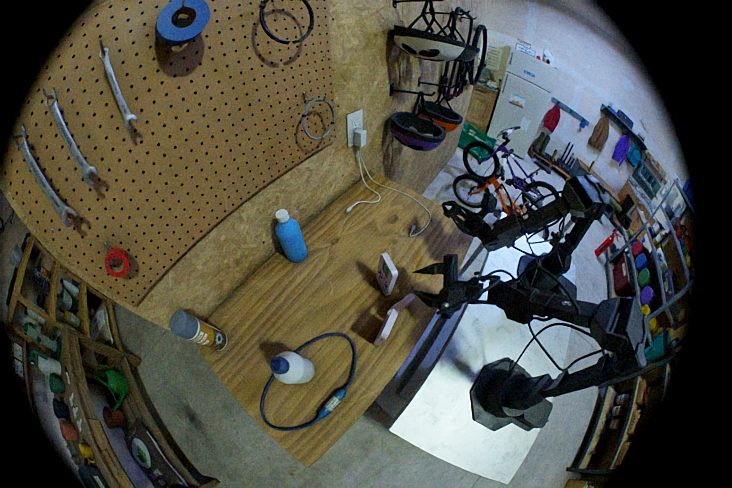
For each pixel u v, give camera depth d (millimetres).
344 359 534
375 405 764
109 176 202
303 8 269
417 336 557
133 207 270
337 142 692
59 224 132
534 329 483
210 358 528
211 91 281
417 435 375
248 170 463
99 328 1053
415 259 697
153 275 367
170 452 650
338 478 817
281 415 446
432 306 476
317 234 773
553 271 484
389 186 905
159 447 647
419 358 1070
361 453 923
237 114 356
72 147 102
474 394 408
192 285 507
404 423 398
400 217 802
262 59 310
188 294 506
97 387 715
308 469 856
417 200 852
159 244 355
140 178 259
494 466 272
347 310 613
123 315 1414
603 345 112
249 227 591
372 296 634
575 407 725
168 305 456
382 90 699
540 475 471
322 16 313
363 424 1039
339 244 744
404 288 642
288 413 450
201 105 284
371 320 593
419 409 415
